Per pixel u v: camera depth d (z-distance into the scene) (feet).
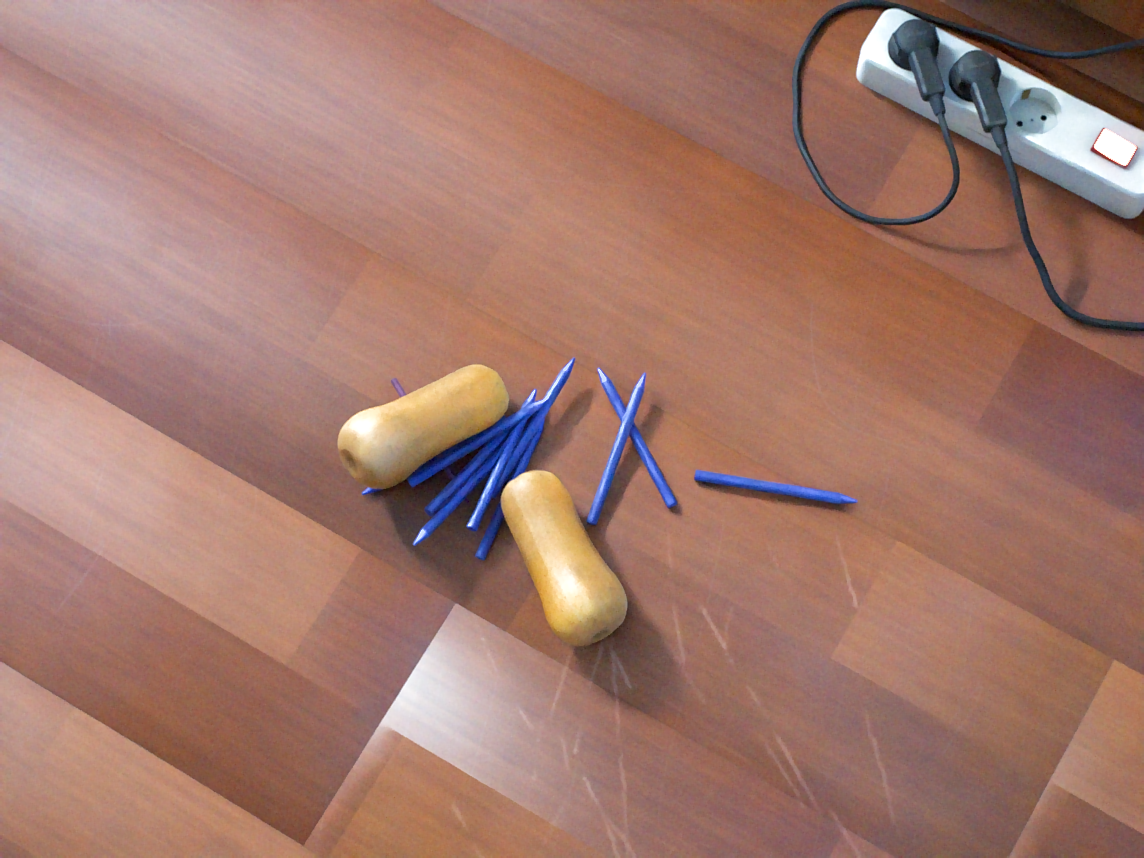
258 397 5.684
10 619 5.513
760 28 5.987
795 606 5.486
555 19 6.007
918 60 5.720
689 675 5.437
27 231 5.840
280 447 5.640
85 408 5.683
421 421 5.444
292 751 5.397
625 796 5.348
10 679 5.466
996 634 5.455
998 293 5.735
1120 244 5.771
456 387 5.513
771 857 5.296
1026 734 5.377
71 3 6.049
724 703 5.414
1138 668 5.422
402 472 5.420
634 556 5.534
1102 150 5.684
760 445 5.618
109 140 5.919
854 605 5.484
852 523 5.550
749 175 5.852
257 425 5.660
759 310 5.733
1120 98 5.902
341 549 5.554
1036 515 5.548
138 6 6.043
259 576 5.536
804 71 5.944
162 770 5.388
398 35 6.000
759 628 5.471
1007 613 5.471
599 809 5.339
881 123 5.892
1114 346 5.684
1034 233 5.786
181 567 5.547
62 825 5.351
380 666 5.459
